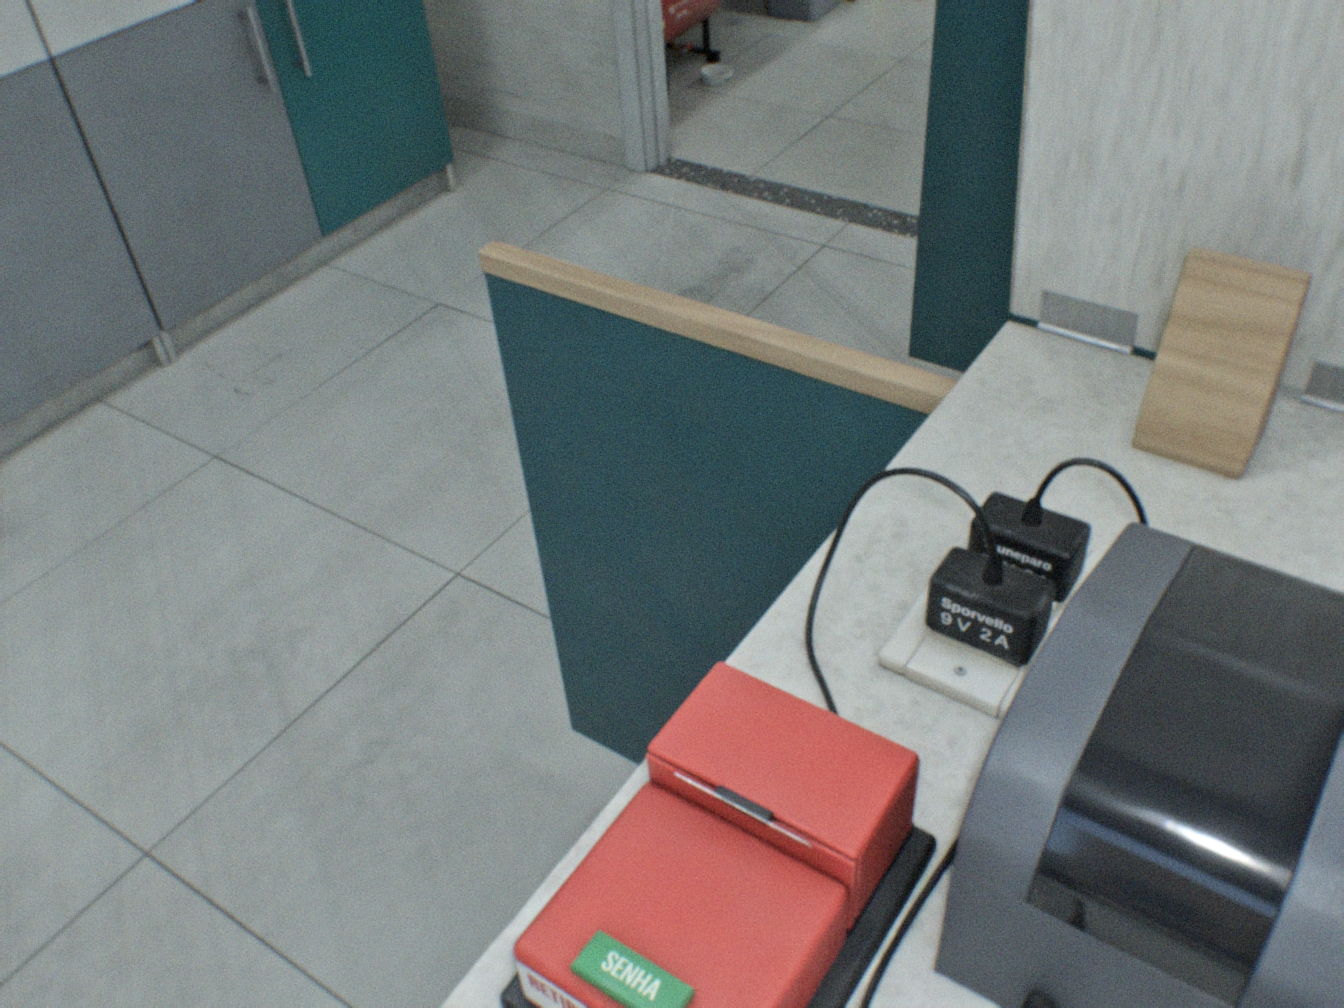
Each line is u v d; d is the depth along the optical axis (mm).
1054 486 653
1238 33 571
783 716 461
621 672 1348
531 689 1718
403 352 2414
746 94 3296
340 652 1796
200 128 2292
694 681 1270
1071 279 730
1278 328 604
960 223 1867
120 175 2188
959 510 643
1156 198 659
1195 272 617
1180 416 647
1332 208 607
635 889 427
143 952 1442
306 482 2113
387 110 2663
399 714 1698
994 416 703
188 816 1589
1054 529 561
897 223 2688
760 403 968
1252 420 627
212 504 2082
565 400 1115
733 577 1124
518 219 2821
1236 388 626
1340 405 684
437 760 1632
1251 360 617
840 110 3175
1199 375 634
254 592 1907
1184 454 657
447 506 2038
